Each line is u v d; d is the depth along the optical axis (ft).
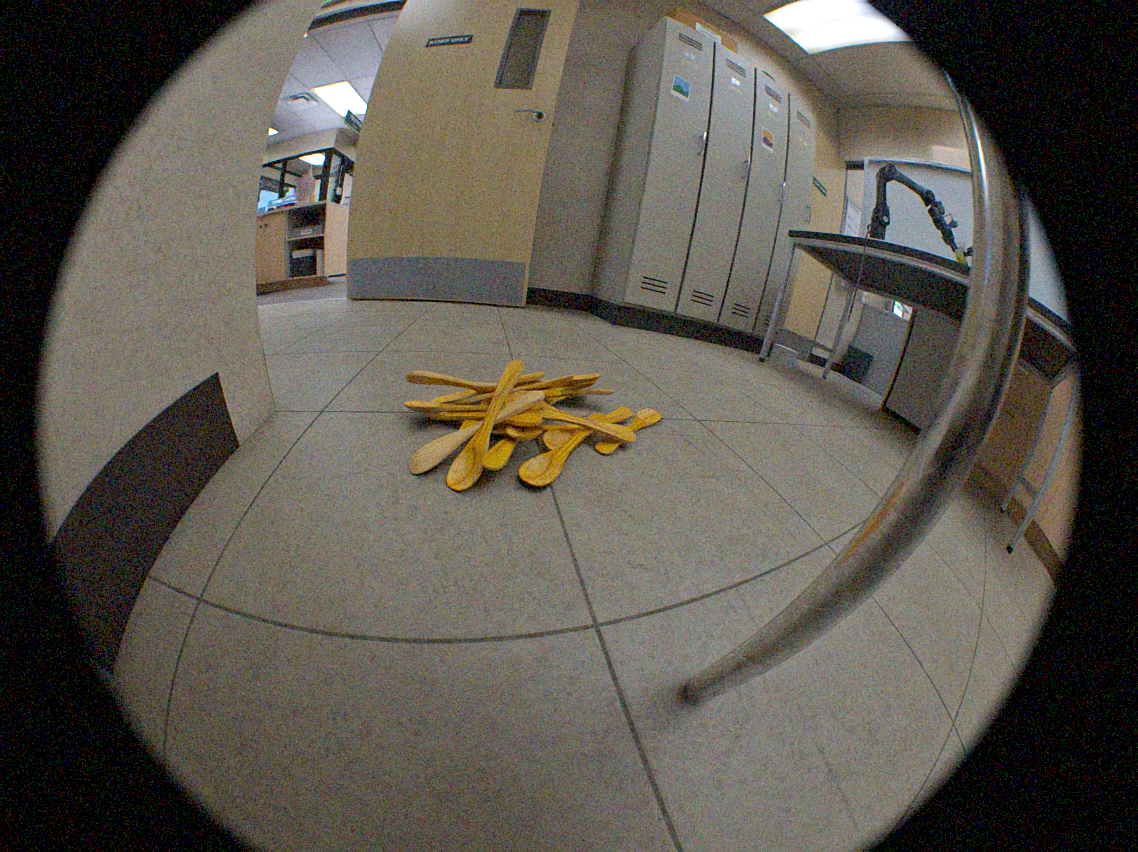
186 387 0.502
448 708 0.378
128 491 0.233
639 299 4.310
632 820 0.212
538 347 2.569
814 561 0.771
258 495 0.663
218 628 0.298
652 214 3.656
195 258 0.415
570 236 4.942
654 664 0.504
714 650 0.528
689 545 0.826
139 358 0.275
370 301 4.310
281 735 0.201
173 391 0.441
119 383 0.205
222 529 0.509
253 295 0.802
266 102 0.333
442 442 0.978
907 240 2.557
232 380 0.756
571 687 0.453
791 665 0.463
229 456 0.742
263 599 0.420
